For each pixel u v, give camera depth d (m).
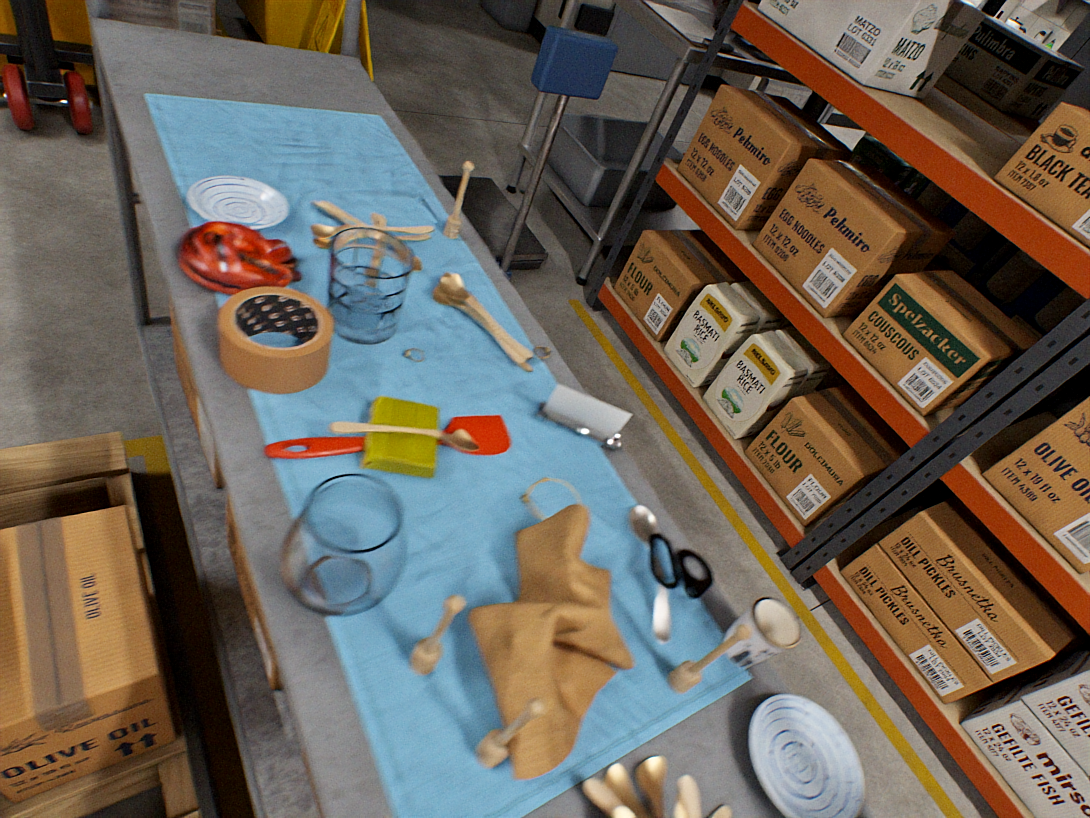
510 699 0.445
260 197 0.777
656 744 0.513
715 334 1.980
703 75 1.822
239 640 1.029
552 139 1.928
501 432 0.669
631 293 2.256
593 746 0.493
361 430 0.566
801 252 1.695
